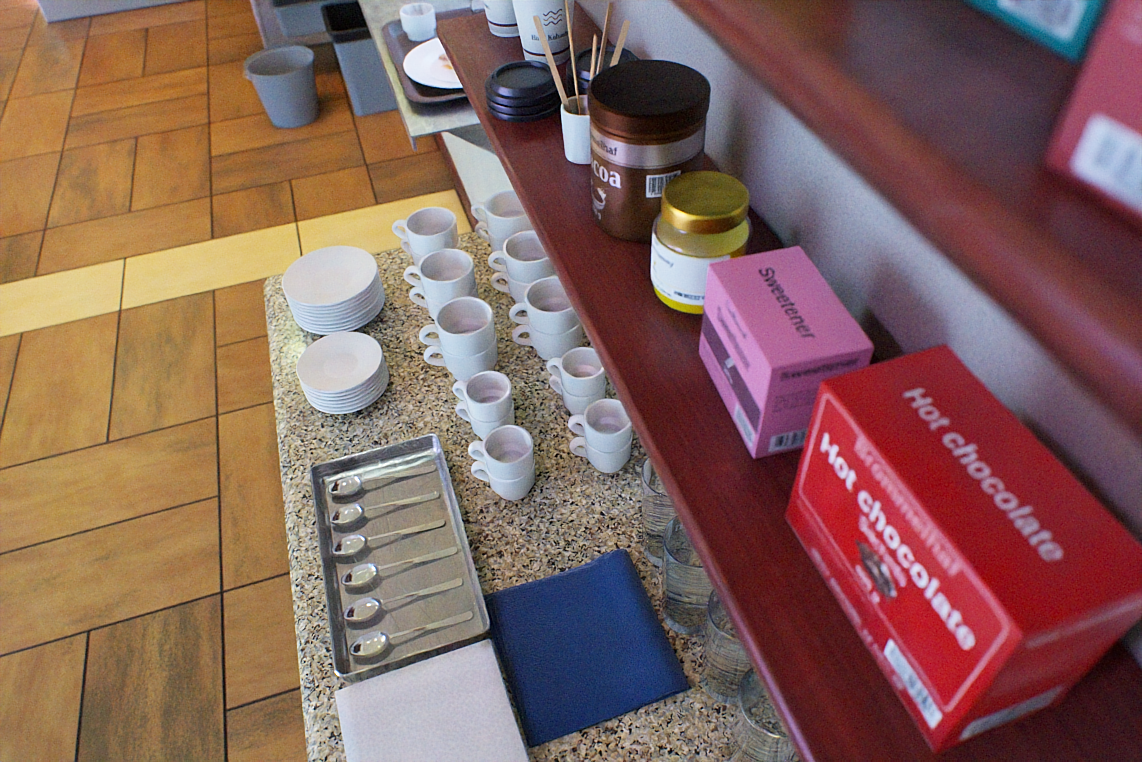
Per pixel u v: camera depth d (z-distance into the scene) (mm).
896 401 426
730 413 594
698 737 828
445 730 811
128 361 2569
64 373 2543
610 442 1005
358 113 3592
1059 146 208
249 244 2974
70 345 2633
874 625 455
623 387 623
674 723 839
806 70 272
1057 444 479
